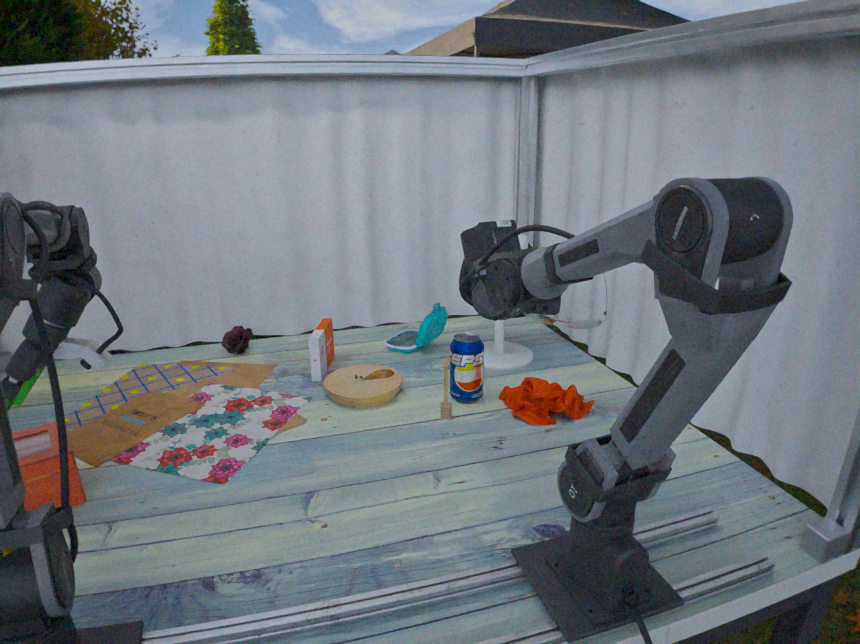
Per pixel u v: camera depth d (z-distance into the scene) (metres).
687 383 0.417
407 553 0.671
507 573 0.610
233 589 0.612
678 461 0.844
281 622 0.546
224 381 1.134
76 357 1.261
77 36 4.450
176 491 0.786
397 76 1.284
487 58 1.276
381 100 1.298
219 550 0.673
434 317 1.245
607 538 0.540
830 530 0.622
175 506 0.754
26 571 0.397
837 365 0.694
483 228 0.675
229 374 1.165
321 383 1.131
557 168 1.337
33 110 1.088
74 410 1.017
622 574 0.525
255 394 1.077
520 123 1.362
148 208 1.226
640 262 0.449
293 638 0.550
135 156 1.188
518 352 1.248
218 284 1.320
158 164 1.202
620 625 0.531
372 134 1.312
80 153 1.157
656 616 0.562
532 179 1.402
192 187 1.239
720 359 0.397
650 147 1.010
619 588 0.531
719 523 0.702
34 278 0.435
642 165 1.033
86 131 1.142
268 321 1.387
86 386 1.117
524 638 0.529
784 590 0.606
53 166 1.135
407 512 0.746
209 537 0.695
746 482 0.784
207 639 0.526
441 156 1.384
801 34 0.612
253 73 1.149
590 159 1.194
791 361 0.757
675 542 0.674
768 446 0.820
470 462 0.858
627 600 0.541
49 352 0.439
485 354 1.240
